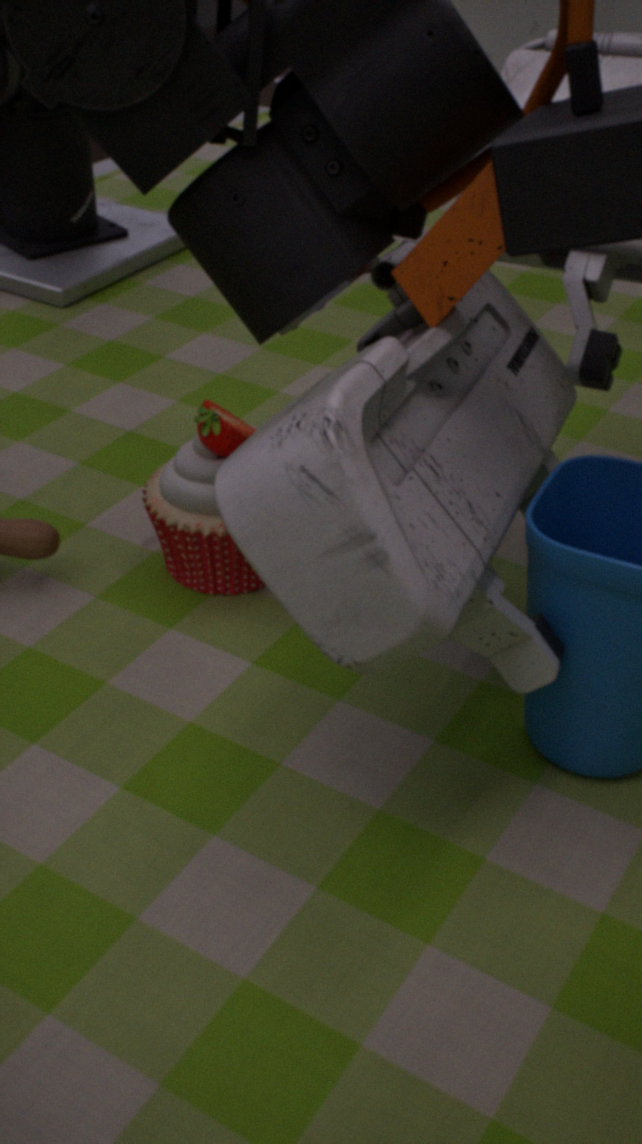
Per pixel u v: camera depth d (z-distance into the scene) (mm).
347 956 365
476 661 481
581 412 656
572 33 320
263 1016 348
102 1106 325
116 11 329
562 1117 324
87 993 354
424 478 352
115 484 589
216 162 362
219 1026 345
